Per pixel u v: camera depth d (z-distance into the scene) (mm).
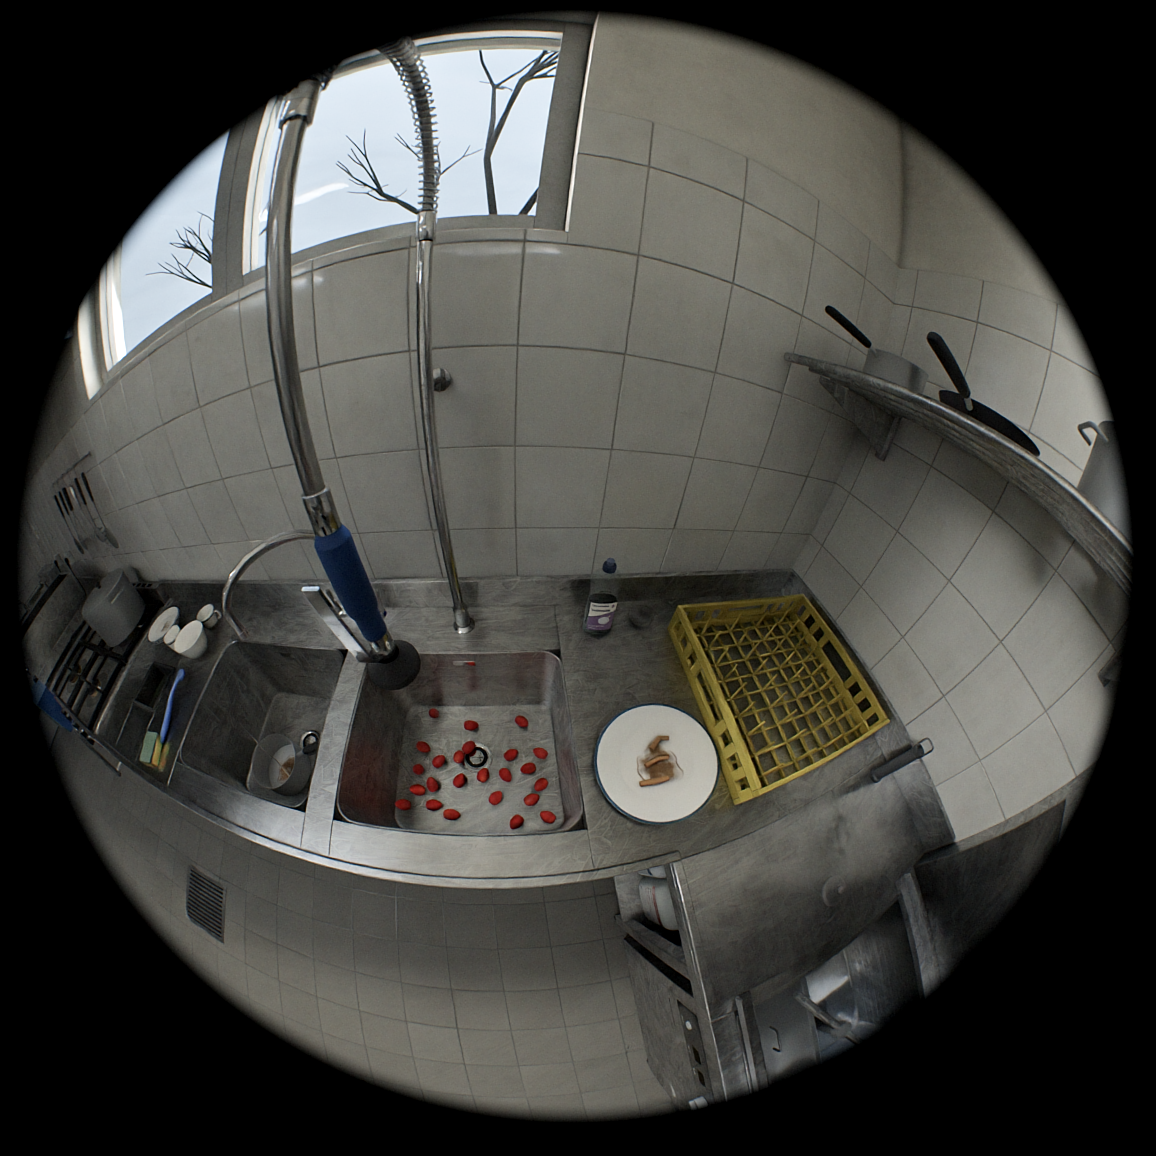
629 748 580
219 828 550
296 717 731
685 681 723
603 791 494
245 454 465
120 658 336
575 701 666
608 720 634
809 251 342
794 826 422
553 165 280
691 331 486
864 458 644
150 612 517
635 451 652
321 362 408
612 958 590
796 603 889
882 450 567
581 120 181
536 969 540
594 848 422
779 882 333
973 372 246
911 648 509
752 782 443
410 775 699
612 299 439
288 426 142
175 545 523
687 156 230
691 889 352
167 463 376
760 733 608
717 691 597
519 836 429
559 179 305
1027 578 201
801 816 437
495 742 824
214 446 419
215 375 324
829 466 723
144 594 536
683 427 623
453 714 874
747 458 688
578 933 681
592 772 541
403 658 317
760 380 557
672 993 247
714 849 411
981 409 183
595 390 554
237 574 382
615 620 866
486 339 462
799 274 384
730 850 405
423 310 337
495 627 807
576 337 482
